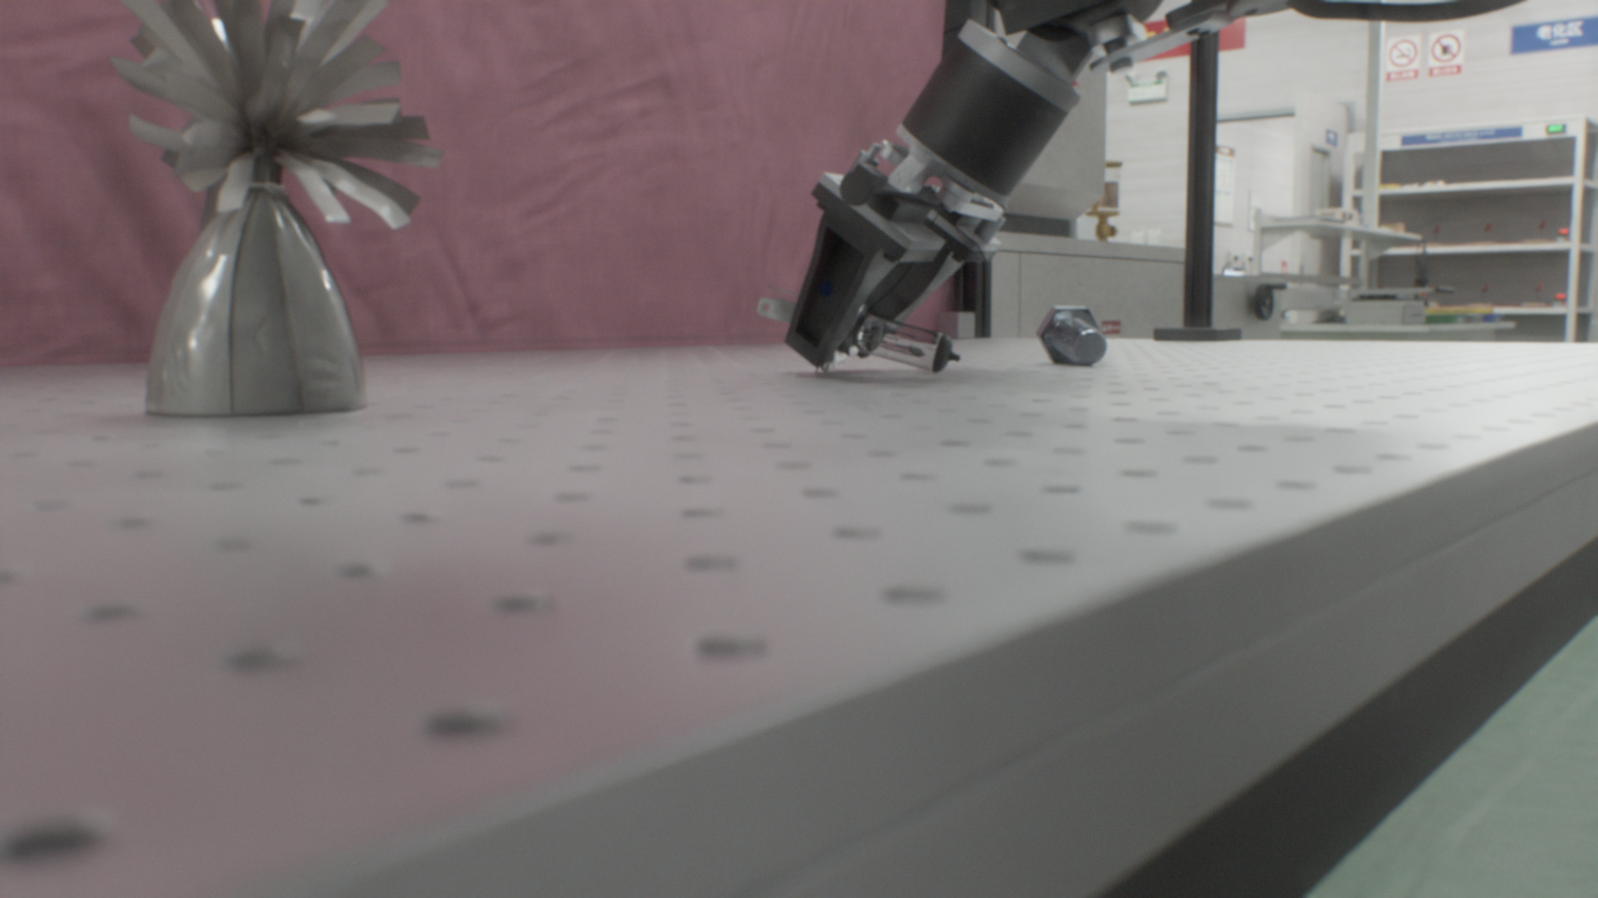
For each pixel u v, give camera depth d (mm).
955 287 1407
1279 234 5523
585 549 151
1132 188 9272
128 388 493
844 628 112
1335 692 183
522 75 970
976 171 544
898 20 1316
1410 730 250
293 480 215
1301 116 7612
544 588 129
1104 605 126
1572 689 2866
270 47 345
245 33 348
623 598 124
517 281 977
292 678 97
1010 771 116
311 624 115
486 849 71
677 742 83
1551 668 3035
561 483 210
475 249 946
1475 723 290
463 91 930
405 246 902
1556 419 325
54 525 170
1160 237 9172
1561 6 7569
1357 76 8287
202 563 143
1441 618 224
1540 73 7661
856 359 771
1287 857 202
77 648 107
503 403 400
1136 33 533
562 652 105
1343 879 1912
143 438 290
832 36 1235
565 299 1017
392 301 897
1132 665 131
